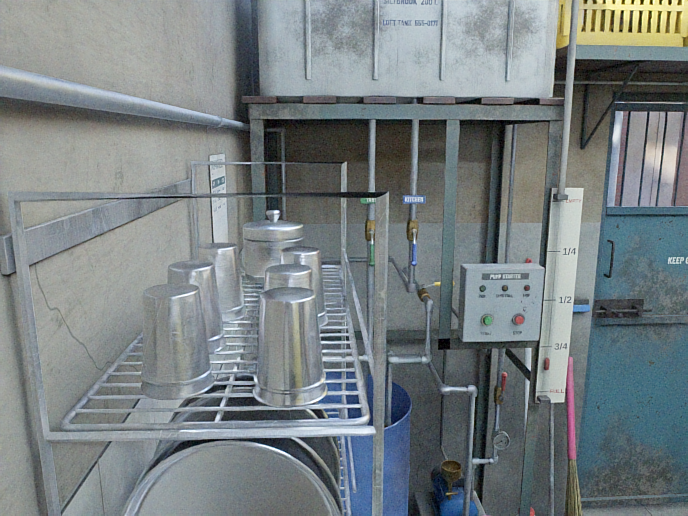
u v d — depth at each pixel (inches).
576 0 61.81
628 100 92.37
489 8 63.64
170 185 36.00
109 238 25.87
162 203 34.01
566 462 102.94
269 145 86.57
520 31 64.34
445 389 77.21
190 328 20.80
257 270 37.46
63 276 21.11
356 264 93.01
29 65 18.65
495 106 65.44
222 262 29.29
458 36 64.11
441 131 89.15
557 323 70.86
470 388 77.40
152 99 32.84
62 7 21.11
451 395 98.88
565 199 66.30
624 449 108.65
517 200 92.12
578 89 88.84
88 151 23.54
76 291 22.25
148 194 16.96
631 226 99.20
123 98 24.49
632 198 191.34
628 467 109.56
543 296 70.13
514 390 99.31
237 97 68.44
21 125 18.13
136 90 29.91
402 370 97.40
